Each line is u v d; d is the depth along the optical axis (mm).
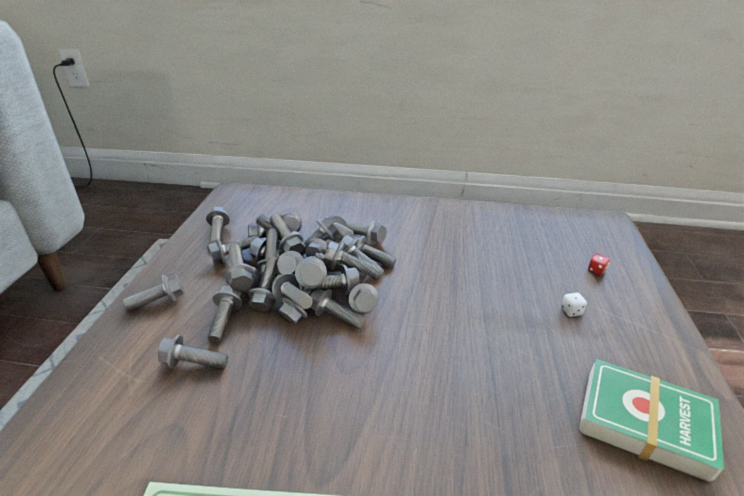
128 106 1479
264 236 516
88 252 1262
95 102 1487
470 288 463
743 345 995
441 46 1255
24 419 331
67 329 1017
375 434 327
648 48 1185
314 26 1271
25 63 876
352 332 411
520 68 1258
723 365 948
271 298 426
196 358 366
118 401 346
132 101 1468
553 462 310
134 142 1550
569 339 405
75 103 1498
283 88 1380
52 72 1447
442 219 572
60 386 356
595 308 439
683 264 1245
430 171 1460
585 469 306
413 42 1260
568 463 309
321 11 1247
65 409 339
